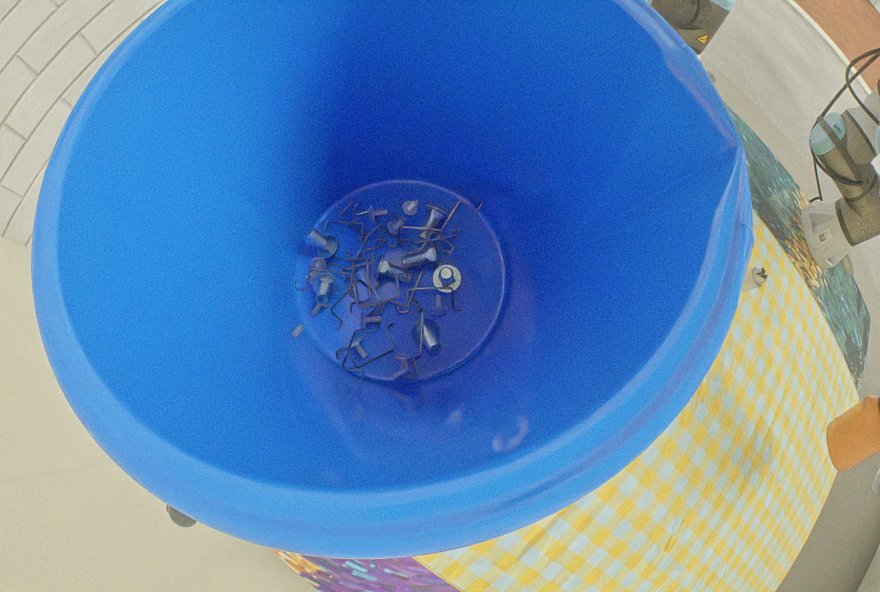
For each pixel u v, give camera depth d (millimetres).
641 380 59
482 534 51
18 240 426
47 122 358
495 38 166
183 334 131
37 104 314
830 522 721
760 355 297
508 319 282
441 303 326
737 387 292
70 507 234
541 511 52
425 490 58
